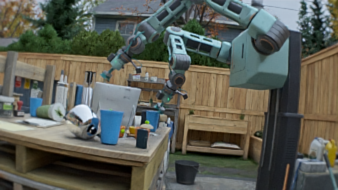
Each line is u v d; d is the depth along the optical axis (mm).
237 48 1256
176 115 5344
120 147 772
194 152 5806
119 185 802
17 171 735
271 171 1158
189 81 6007
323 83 3863
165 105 5915
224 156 5570
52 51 7319
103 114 792
